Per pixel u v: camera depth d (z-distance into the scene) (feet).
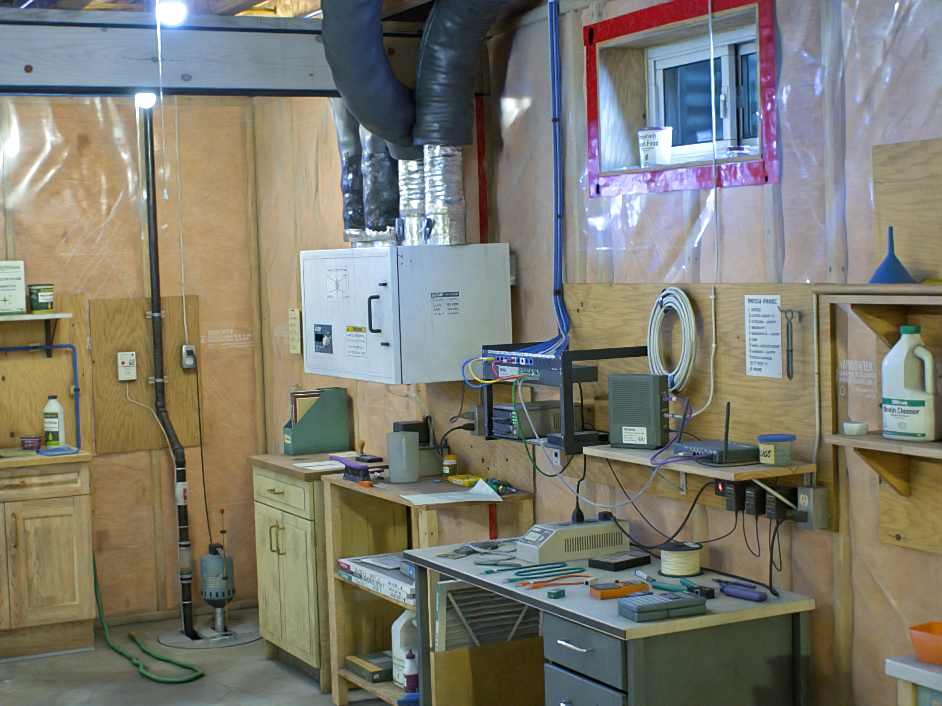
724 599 13.136
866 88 12.355
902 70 11.956
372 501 20.169
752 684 12.955
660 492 15.128
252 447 25.071
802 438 13.189
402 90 16.781
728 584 13.720
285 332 24.079
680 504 15.005
